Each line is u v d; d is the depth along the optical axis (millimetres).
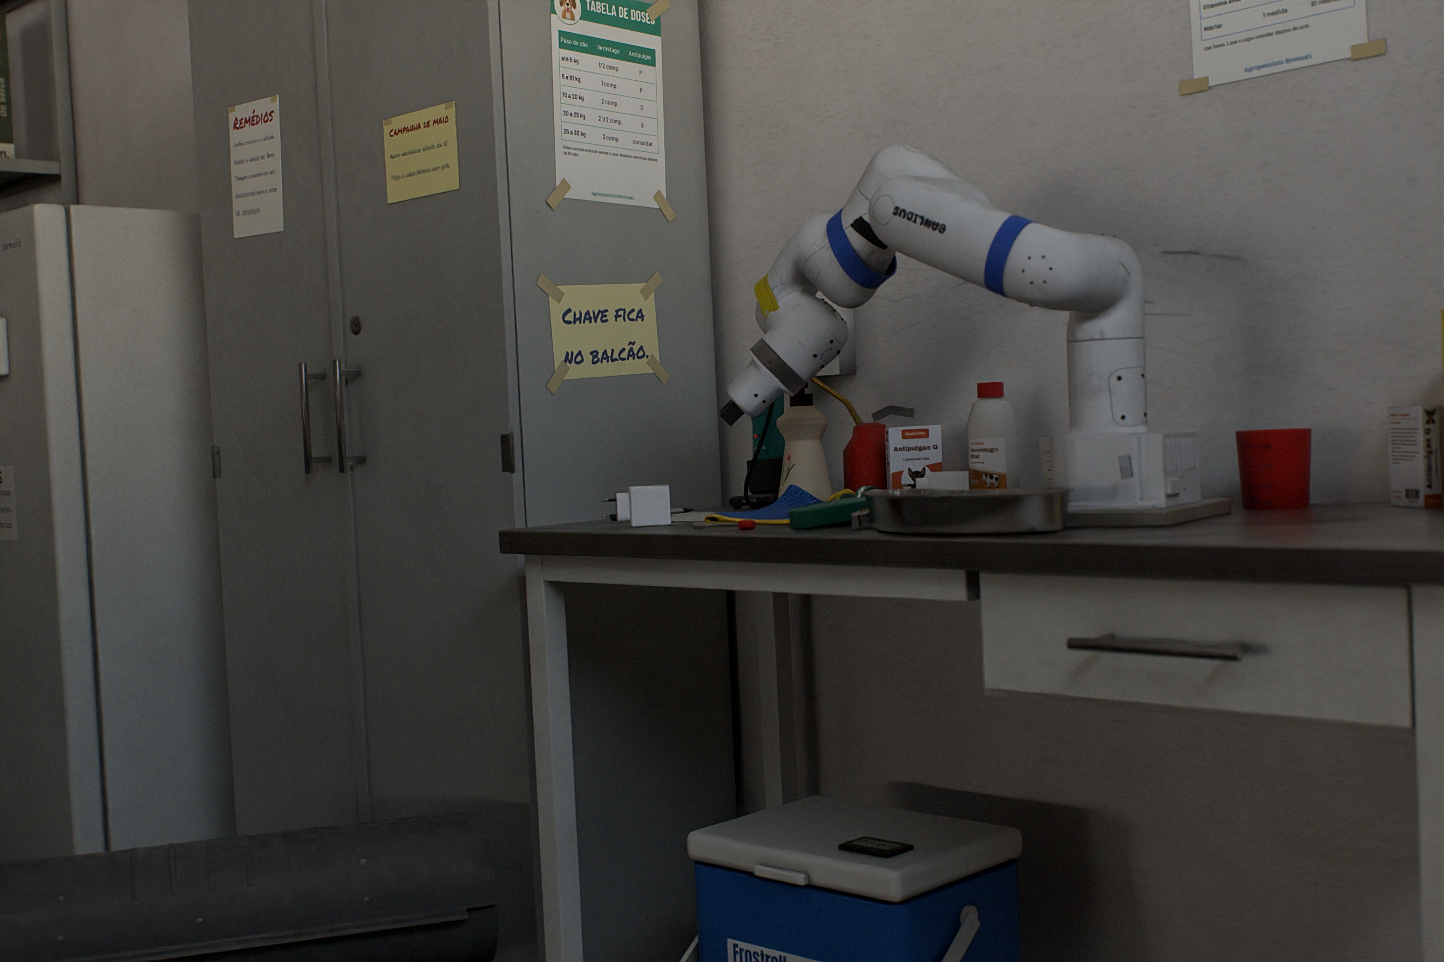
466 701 2387
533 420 2307
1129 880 2135
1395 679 1368
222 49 2740
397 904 2107
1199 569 1457
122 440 2905
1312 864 1963
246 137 2702
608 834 2399
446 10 2323
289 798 2736
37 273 2811
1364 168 1871
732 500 2354
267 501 2728
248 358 2742
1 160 3913
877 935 1900
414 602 2461
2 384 2933
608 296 2406
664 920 2476
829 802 2230
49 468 2824
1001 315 2218
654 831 2463
